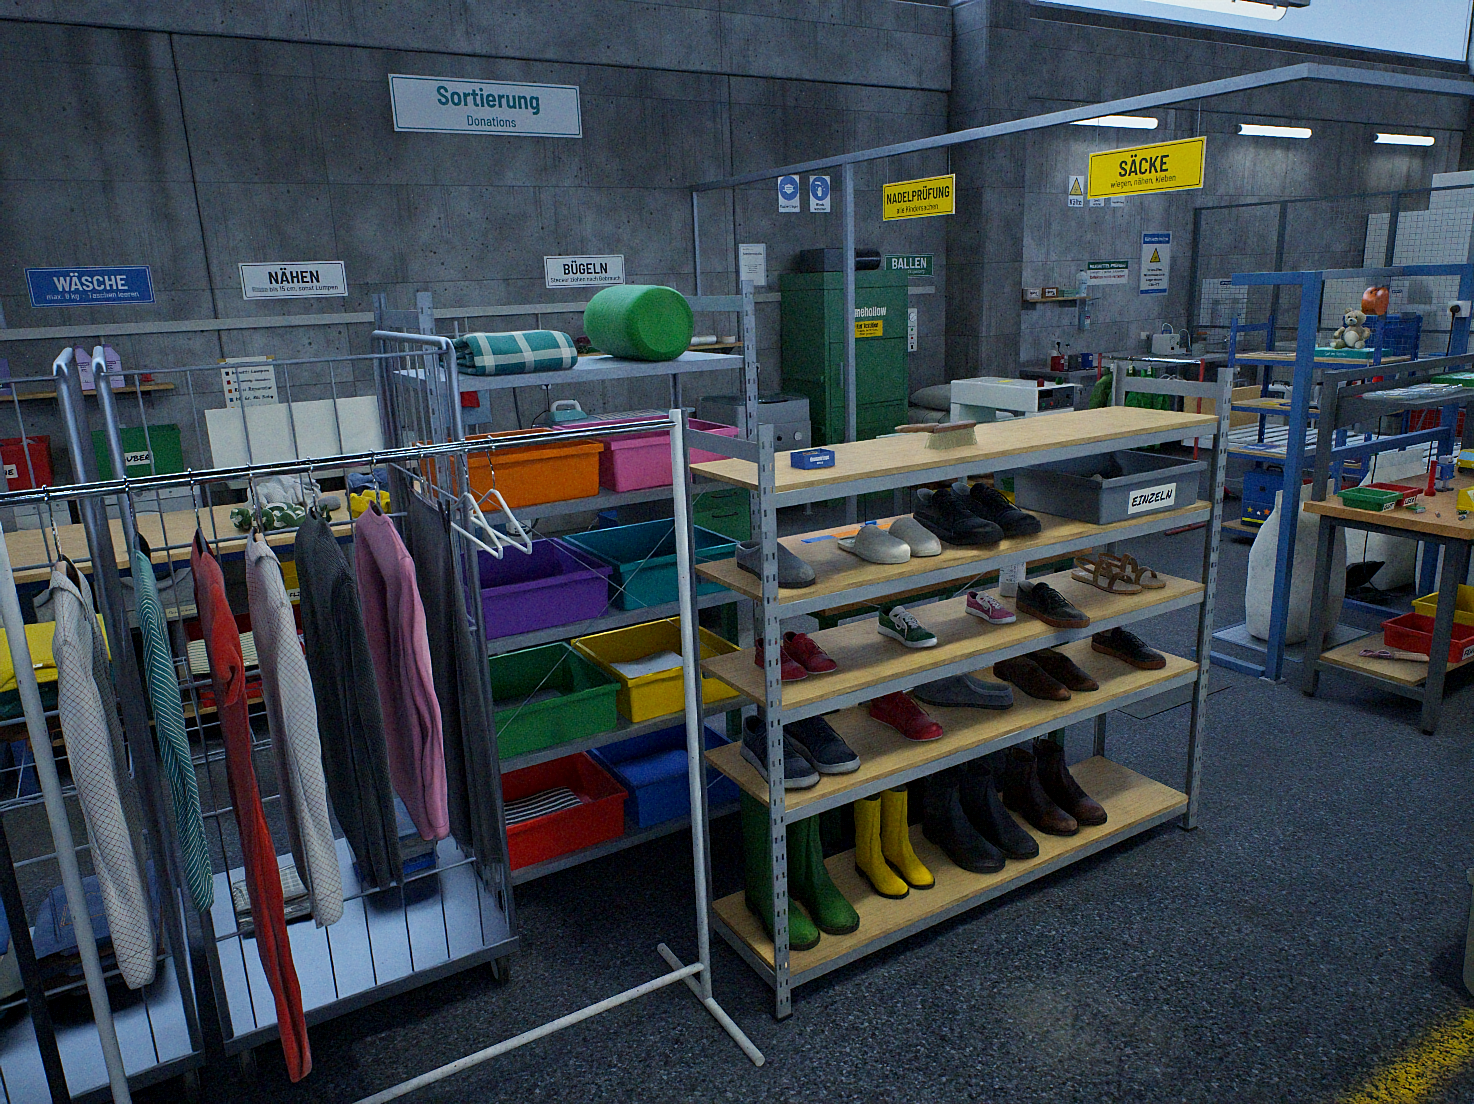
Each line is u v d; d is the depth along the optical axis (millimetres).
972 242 8953
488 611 2840
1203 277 11134
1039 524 2769
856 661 2663
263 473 1856
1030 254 9765
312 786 1788
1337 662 4277
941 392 8653
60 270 5905
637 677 3127
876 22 8347
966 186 8906
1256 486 6657
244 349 6480
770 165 8145
